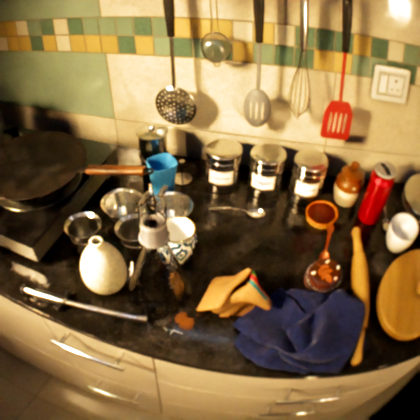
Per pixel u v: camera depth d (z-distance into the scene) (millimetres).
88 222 737
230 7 778
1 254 741
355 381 363
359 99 722
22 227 709
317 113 792
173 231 714
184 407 698
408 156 701
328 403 451
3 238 710
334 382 383
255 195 825
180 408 718
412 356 260
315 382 400
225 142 862
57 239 781
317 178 725
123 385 732
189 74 903
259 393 487
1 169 821
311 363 384
